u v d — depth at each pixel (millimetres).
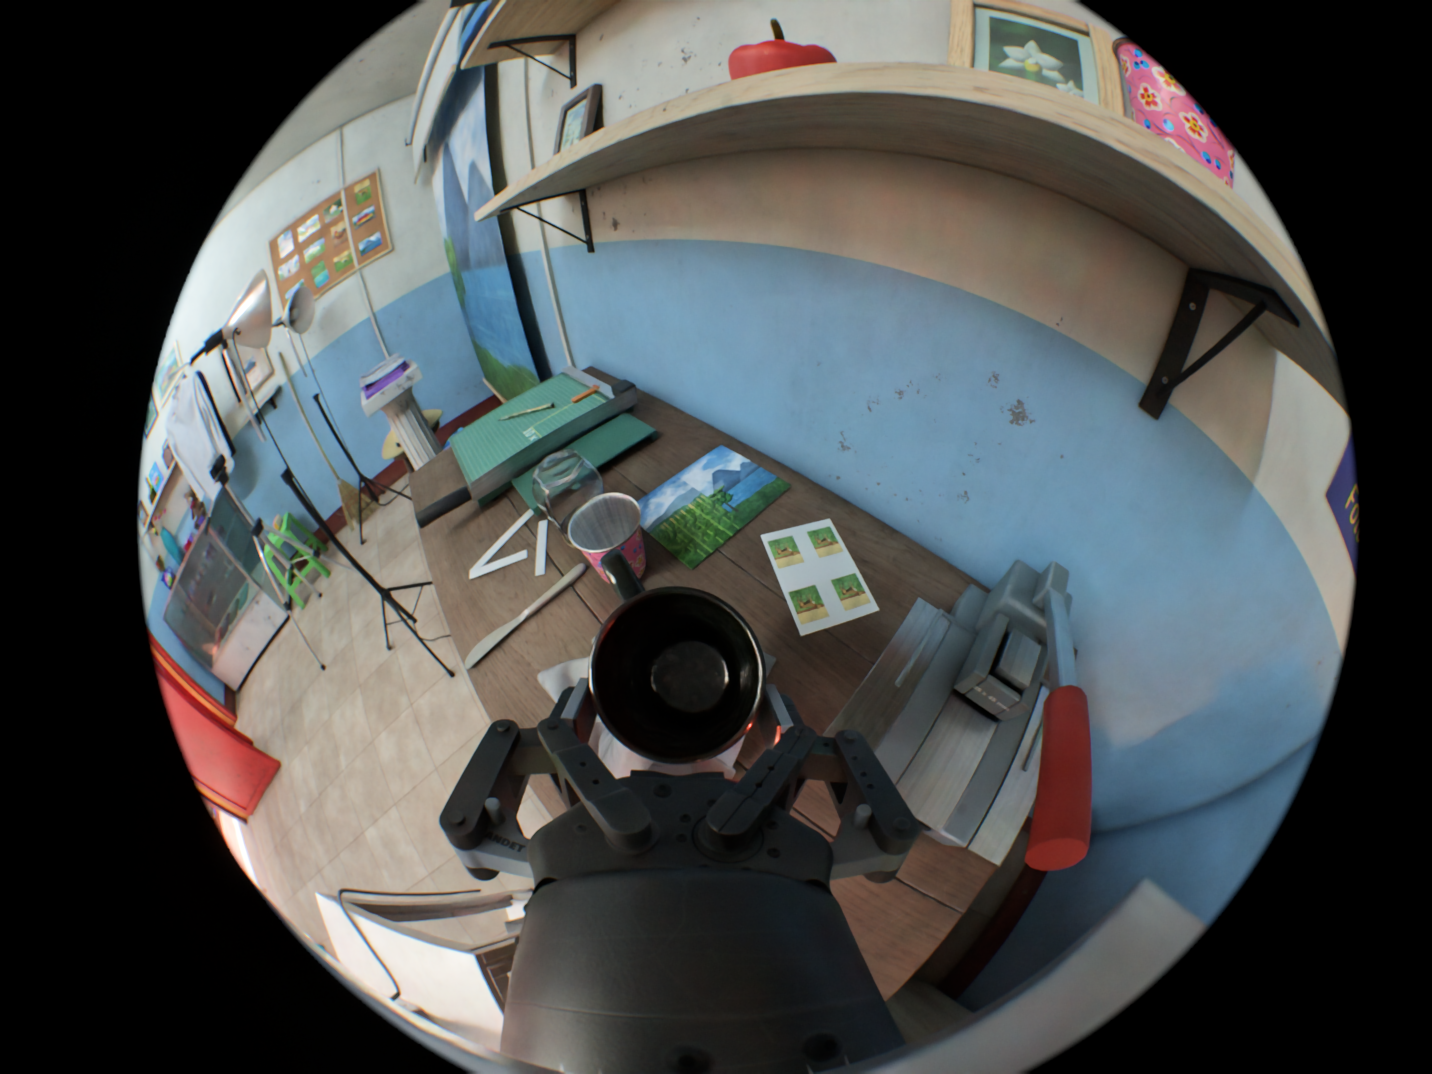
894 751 267
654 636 224
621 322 669
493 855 56
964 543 426
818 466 541
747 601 428
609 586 441
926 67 58
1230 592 148
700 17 150
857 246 304
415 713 921
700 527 500
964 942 467
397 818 623
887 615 411
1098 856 362
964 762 251
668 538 488
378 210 818
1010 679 247
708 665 244
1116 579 278
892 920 190
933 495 424
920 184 220
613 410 647
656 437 627
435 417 1337
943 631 340
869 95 85
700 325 529
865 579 445
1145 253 116
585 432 624
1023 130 66
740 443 624
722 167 323
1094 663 340
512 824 70
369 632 1107
